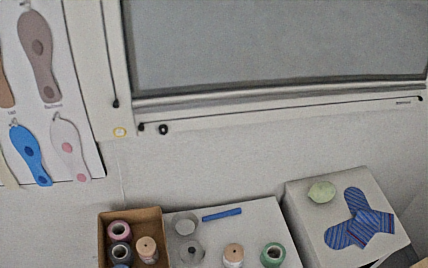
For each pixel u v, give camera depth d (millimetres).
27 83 566
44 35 501
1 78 527
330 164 1035
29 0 452
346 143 975
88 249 1099
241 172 946
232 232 923
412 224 1566
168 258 759
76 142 695
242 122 680
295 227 969
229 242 895
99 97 556
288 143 903
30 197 827
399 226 877
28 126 638
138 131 634
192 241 855
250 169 946
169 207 994
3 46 493
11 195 803
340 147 982
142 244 787
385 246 823
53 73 570
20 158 695
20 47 508
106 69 521
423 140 1118
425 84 739
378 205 952
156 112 611
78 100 630
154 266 814
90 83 531
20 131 630
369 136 984
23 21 467
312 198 951
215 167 903
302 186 1022
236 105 644
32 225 928
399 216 1694
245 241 899
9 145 658
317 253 822
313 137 912
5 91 551
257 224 948
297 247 959
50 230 966
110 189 874
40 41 506
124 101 576
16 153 681
